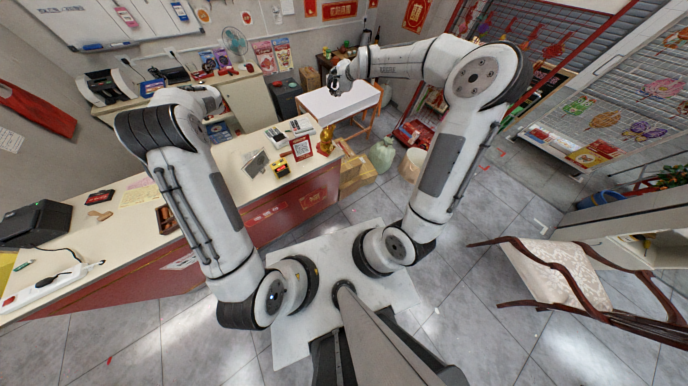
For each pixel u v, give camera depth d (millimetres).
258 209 937
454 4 1612
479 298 1361
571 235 1502
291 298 412
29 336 1157
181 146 264
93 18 1188
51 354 1113
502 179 2048
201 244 279
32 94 969
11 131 833
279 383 1073
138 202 785
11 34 1062
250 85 1768
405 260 401
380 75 448
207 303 1288
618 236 1260
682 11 2348
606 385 1113
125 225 725
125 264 652
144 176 868
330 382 278
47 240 671
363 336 143
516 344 1213
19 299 552
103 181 1136
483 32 1221
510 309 1327
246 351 1149
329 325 479
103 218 728
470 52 254
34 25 1099
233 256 302
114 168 1263
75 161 1037
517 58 213
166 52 1503
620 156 1818
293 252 585
